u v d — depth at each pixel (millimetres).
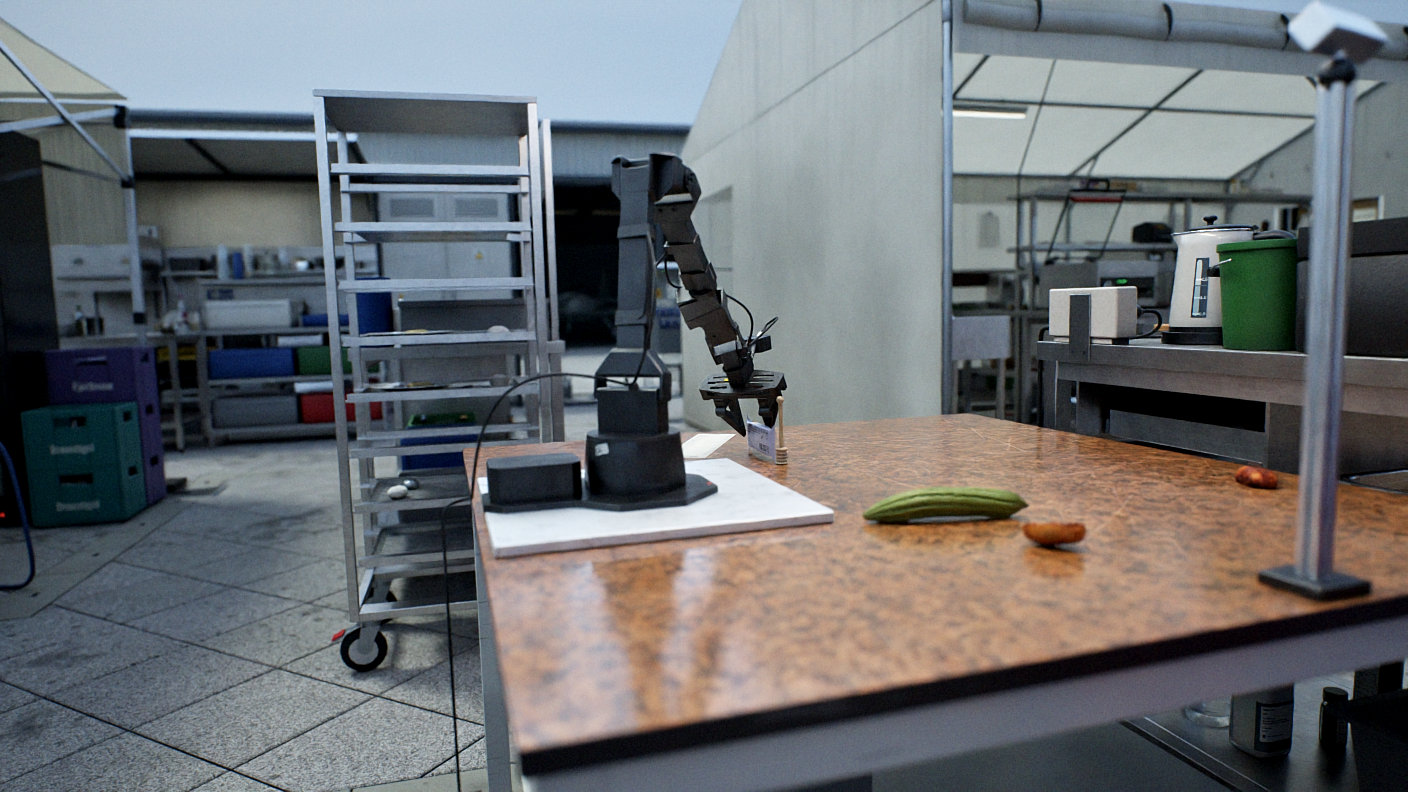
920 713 596
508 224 2329
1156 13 3349
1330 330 704
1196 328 1587
